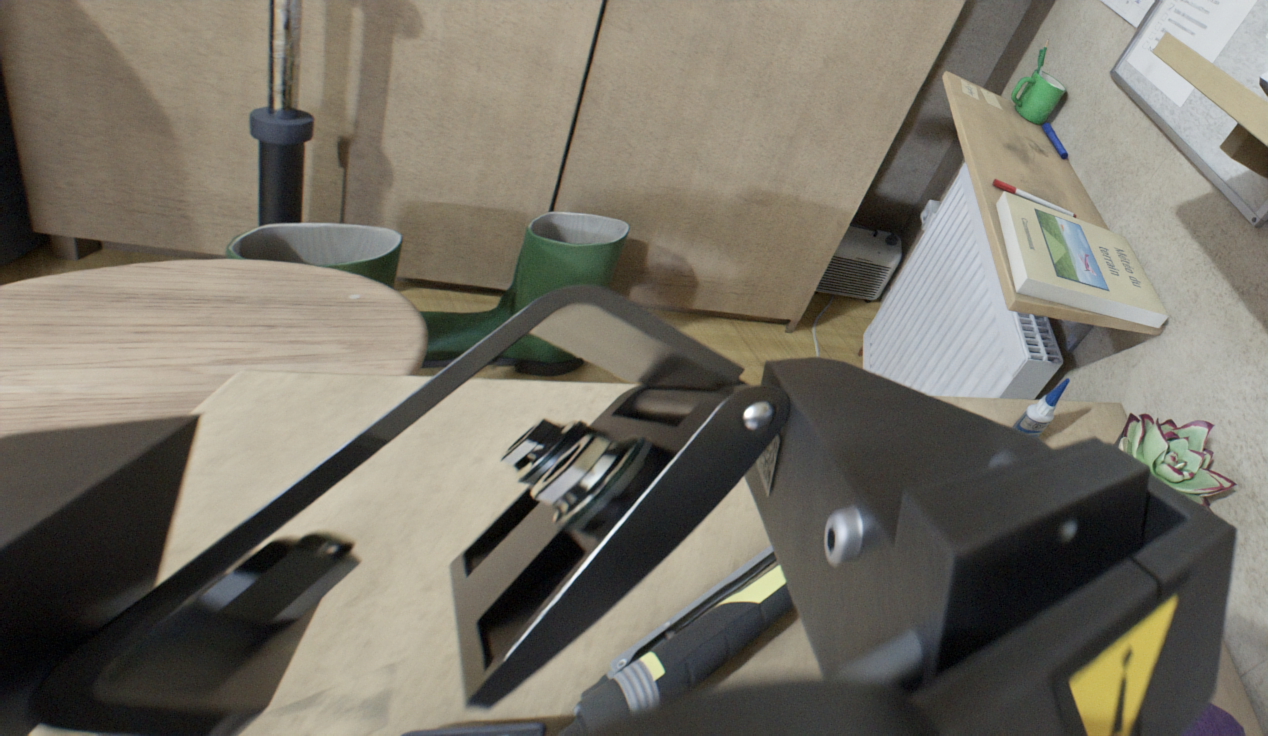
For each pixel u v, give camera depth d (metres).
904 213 1.654
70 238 0.729
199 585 0.050
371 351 0.538
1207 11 0.776
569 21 0.780
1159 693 0.061
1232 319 0.583
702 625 0.268
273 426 0.253
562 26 0.780
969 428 0.092
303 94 0.719
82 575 0.050
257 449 0.245
